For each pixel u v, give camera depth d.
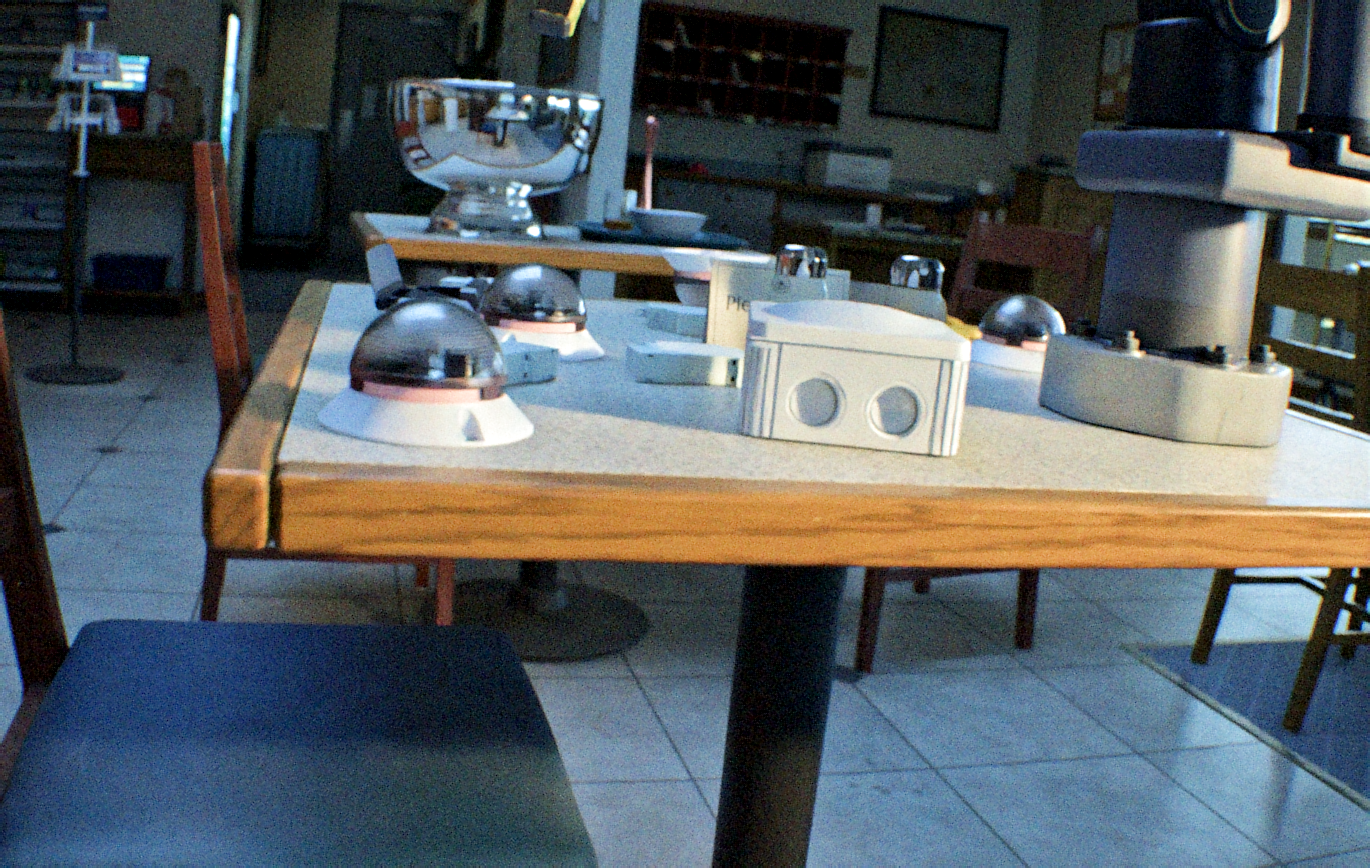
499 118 1.928
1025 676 2.439
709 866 1.642
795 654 0.919
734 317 0.907
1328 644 2.188
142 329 5.696
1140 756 2.094
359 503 0.477
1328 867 1.718
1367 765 2.093
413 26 10.050
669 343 0.813
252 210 8.719
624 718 2.086
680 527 0.510
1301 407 2.273
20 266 6.212
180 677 0.901
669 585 2.803
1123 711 2.293
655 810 1.782
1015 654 2.559
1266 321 2.423
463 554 0.492
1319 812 1.901
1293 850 1.771
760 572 0.920
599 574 2.831
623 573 2.855
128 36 6.133
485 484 0.490
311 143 8.691
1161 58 0.751
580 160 2.057
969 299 2.735
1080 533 0.557
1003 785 1.953
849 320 0.630
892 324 0.633
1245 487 0.627
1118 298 0.790
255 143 8.633
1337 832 1.832
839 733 2.105
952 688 2.347
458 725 0.879
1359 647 2.758
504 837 0.741
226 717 0.845
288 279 8.414
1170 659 2.597
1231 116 0.735
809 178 7.039
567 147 2.006
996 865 1.699
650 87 6.895
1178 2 0.756
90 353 4.949
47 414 3.803
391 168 10.254
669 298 6.590
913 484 0.562
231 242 2.330
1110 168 0.785
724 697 2.214
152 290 6.144
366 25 9.950
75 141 5.793
